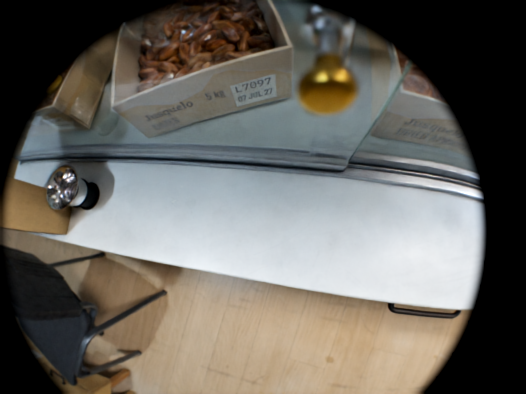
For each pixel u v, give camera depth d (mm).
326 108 82
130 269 1240
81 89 308
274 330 1051
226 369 1075
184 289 1162
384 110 212
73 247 1347
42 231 299
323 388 974
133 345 1189
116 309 1234
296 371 1008
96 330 740
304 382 995
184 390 1105
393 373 916
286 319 1045
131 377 1173
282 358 1028
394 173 251
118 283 1248
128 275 1239
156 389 1136
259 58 211
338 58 74
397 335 935
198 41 280
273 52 206
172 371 1129
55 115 297
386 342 942
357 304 989
